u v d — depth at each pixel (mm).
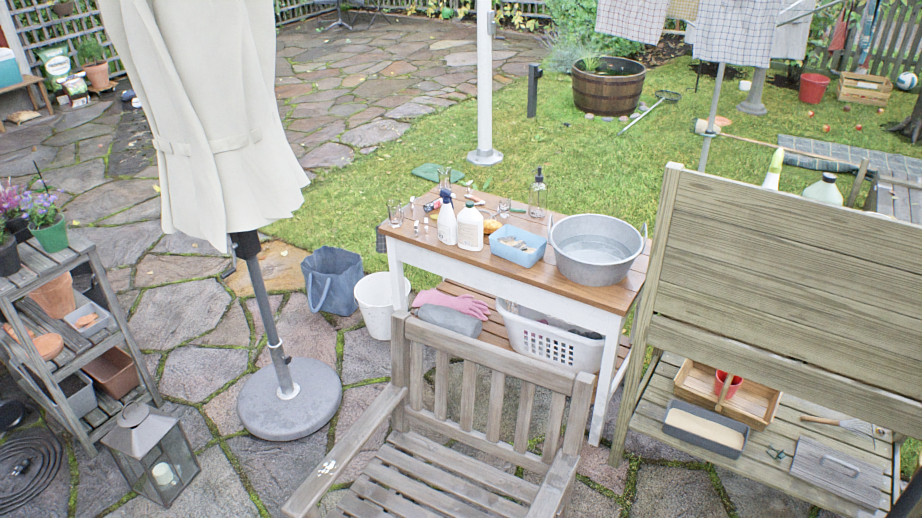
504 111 5780
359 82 6749
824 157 4743
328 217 4139
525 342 2654
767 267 1615
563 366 2498
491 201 2686
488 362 1742
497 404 1799
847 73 6078
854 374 1616
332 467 1700
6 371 2914
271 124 1961
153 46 1591
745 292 1690
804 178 4506
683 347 1910
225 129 1827
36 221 2111
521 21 8600
